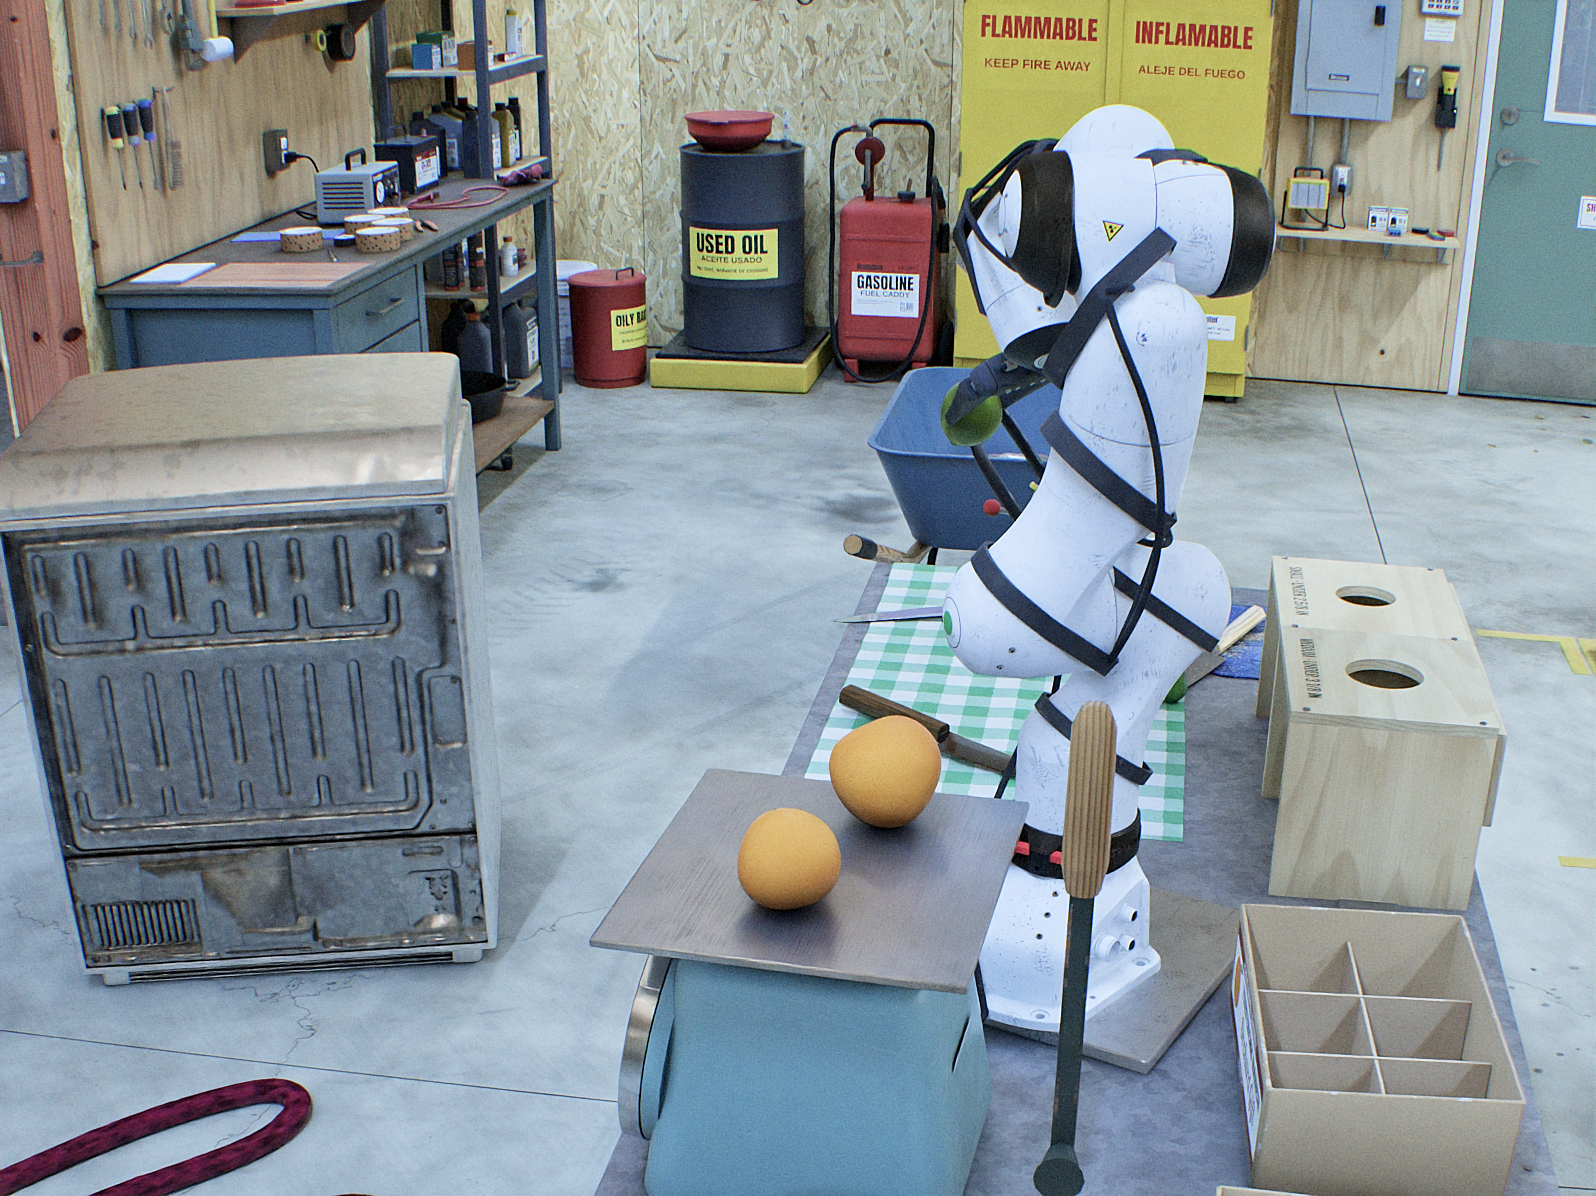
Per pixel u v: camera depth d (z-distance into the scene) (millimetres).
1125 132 1480
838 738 2201
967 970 1255
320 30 5318
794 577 5196
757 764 4138
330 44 5434
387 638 3059
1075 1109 1245
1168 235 1404
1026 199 1405
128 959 3248
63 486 2860
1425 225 6926
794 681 4549
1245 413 6866
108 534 2905
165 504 2882
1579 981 3387
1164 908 1834
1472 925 1841
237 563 2956
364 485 2925
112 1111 2960
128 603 2955
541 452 6266
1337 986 1699
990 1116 1554
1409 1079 1517
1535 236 6898
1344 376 7268
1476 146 6774
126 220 4482
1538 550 5567
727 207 6742
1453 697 1832
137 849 3176
